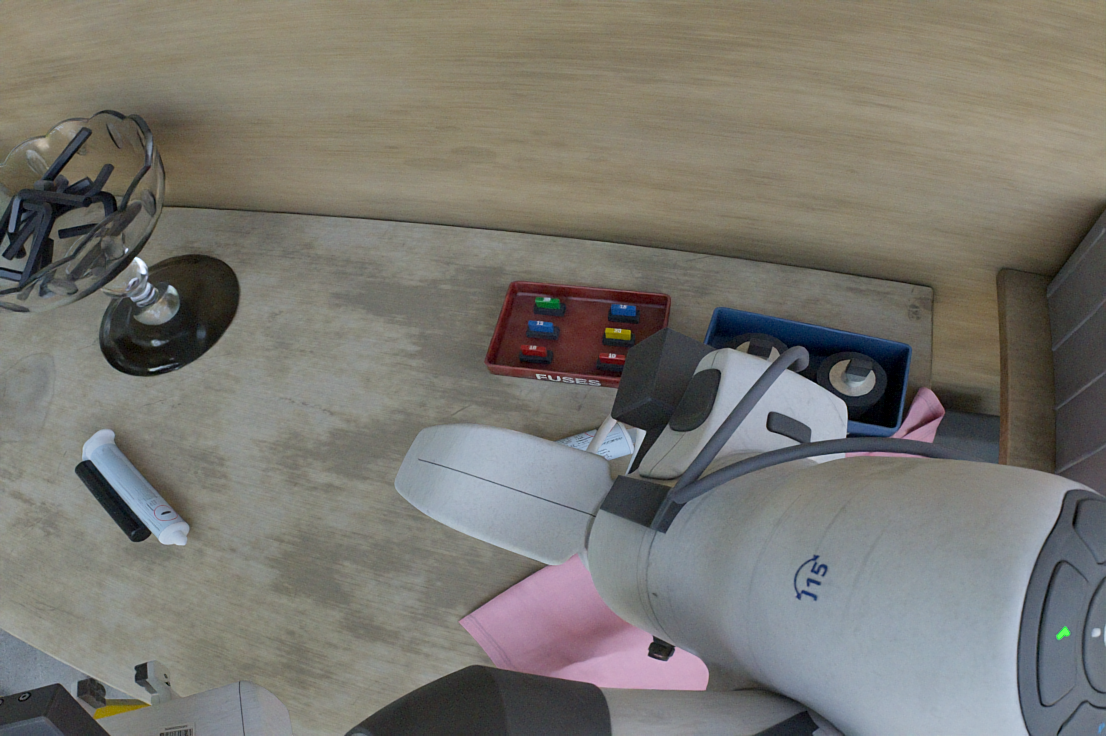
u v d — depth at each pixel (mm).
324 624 496
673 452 253
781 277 604
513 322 608
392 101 518
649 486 233
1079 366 430
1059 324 476
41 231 491
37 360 661
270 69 501
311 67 492
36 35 481
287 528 538
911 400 533
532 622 480
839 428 276
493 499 280
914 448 190
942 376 740
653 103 465
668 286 612
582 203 600
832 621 143
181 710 313
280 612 503
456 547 517
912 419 492
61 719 232
